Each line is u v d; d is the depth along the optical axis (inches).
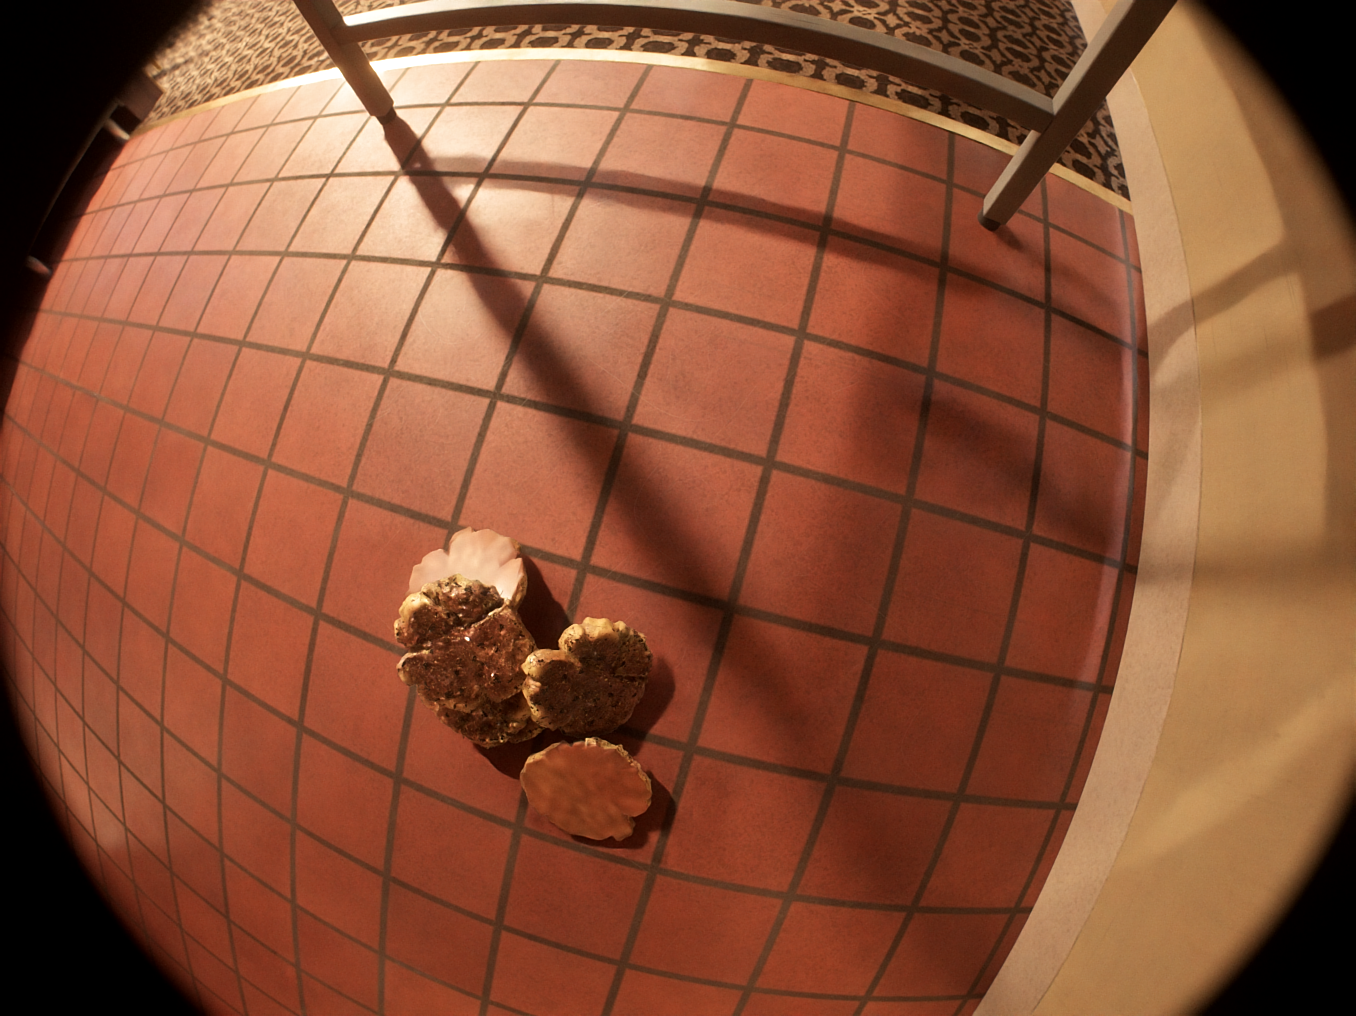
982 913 18.58
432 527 21.28
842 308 22.36
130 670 20.30
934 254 22.75
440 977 18.27
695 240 22.88
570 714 18.16
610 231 23.01
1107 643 20.23
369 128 24.70
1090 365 21.99
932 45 25.20
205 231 24.23
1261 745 10.60
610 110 24.19
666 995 18.29
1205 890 10.01
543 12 16.11
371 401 22.09
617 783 18.50
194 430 22.17
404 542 21.21
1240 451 15.04
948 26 25.63
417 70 25.40
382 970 18.20
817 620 20.64
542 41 25.36
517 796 19.76
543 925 18.87
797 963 18.49
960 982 17.97
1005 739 19.80
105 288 24.28
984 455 21.44
